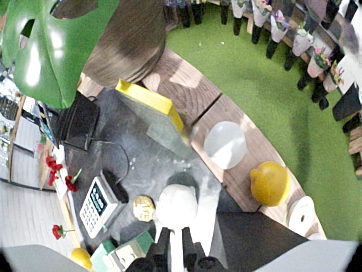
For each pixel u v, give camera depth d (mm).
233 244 87
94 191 228
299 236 55
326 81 601
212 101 286
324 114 822
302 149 846
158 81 343
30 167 495
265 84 1195
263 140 227
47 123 159
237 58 1397
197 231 201
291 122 971
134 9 168
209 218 206
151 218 224
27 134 578
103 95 390
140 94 142
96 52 183
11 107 198
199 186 232
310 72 740
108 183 244
